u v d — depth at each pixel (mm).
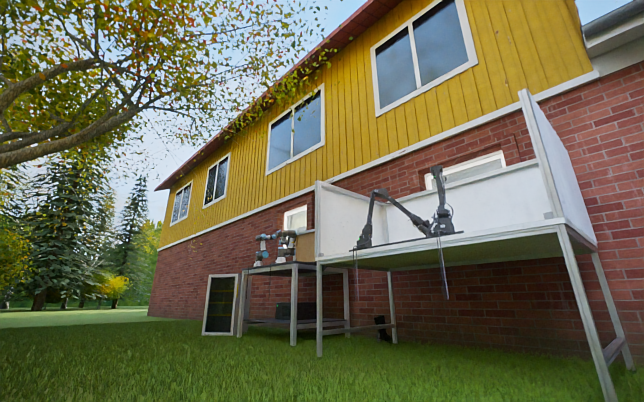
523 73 3034
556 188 1494
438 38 3912
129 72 3129
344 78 5244
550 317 2456
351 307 3971
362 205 3434
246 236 6515
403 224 3444
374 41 4886
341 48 5465
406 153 3872
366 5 4485
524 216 2551
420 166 3626
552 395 1444
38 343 3433
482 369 1871
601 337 2216
